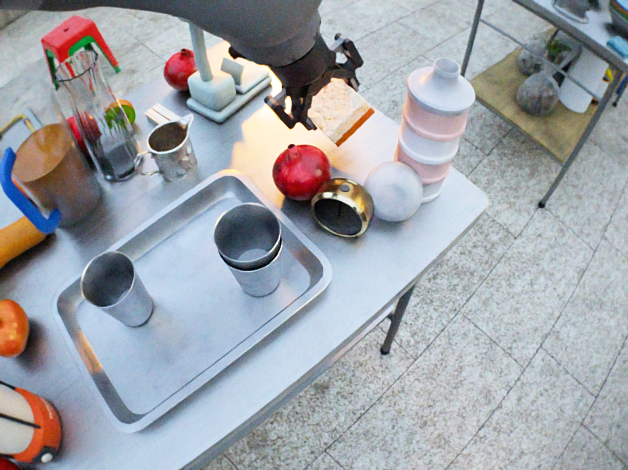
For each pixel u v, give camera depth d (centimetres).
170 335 49.0
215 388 45.9
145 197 59.8
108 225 57.4
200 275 53.1
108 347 48.0
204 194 57.3
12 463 35.9
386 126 66.1
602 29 90.5
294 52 41.5
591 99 135.2
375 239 55.6
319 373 91.4
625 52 81.9
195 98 66.5
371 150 63.4
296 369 47.0
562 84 140.5
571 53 126.5
